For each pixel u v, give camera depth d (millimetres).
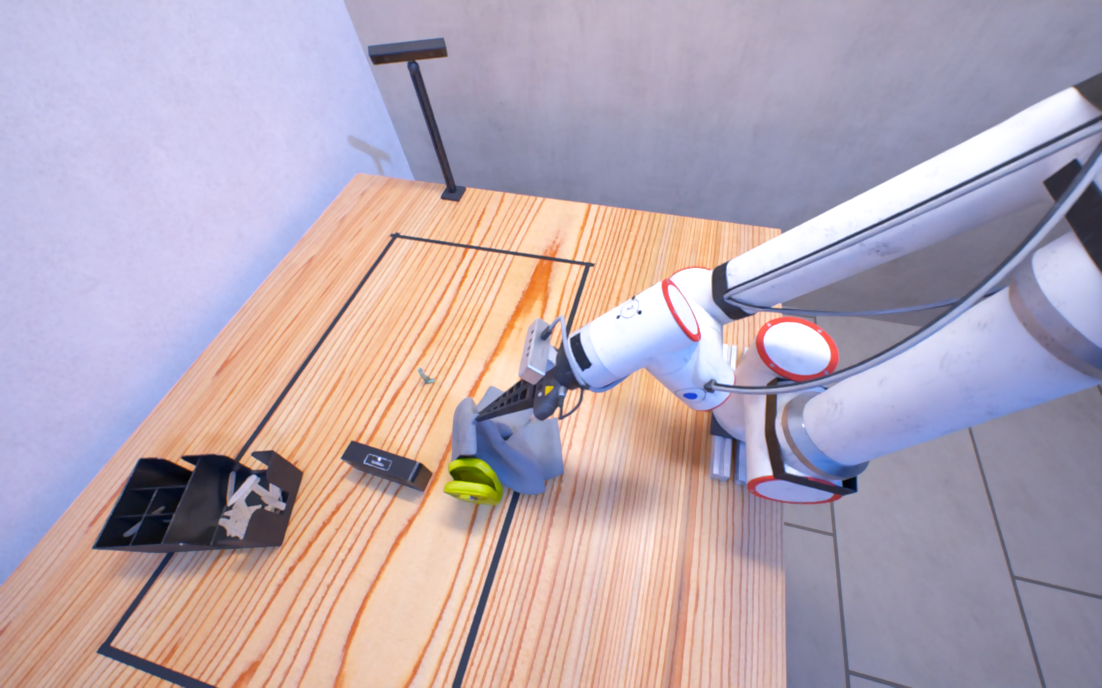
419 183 1300
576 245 1118
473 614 670
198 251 982
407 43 930
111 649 666
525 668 629
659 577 686
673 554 704
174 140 895
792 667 1168
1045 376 311
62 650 668
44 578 728
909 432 412
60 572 732
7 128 670
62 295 767
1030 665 1147
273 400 901
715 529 722
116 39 777
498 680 623
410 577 703
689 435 816
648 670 621
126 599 704
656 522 732
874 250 417
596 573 694
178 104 891
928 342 383
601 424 837
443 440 833
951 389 362
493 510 756
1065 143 285
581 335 499
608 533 726
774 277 452
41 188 718
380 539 738
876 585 1265
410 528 745
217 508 760
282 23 1082
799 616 1231
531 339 519
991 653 1165
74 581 723
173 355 969
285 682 633
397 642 654
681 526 727
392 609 679
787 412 538
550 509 752
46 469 788
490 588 688
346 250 1148
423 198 1258
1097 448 1456
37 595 714
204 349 1036
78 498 803
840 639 1197
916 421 399
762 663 619
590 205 1205
